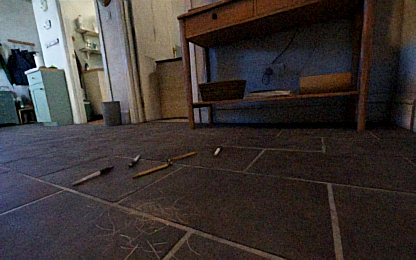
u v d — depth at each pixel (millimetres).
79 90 2891
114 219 352
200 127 1524
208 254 256
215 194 418
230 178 498
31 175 635
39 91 2714
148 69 2391
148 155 786
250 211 346
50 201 442
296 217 320
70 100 2905
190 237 291
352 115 1192
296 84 1366
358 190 392
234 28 1204
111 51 2252
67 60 2742
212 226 312
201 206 374
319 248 252
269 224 307
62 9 2664
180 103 2393
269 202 372
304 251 249
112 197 438
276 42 1379
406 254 234
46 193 488
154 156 760
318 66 1282
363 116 928
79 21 3329
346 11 1070
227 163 616
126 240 294
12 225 357
